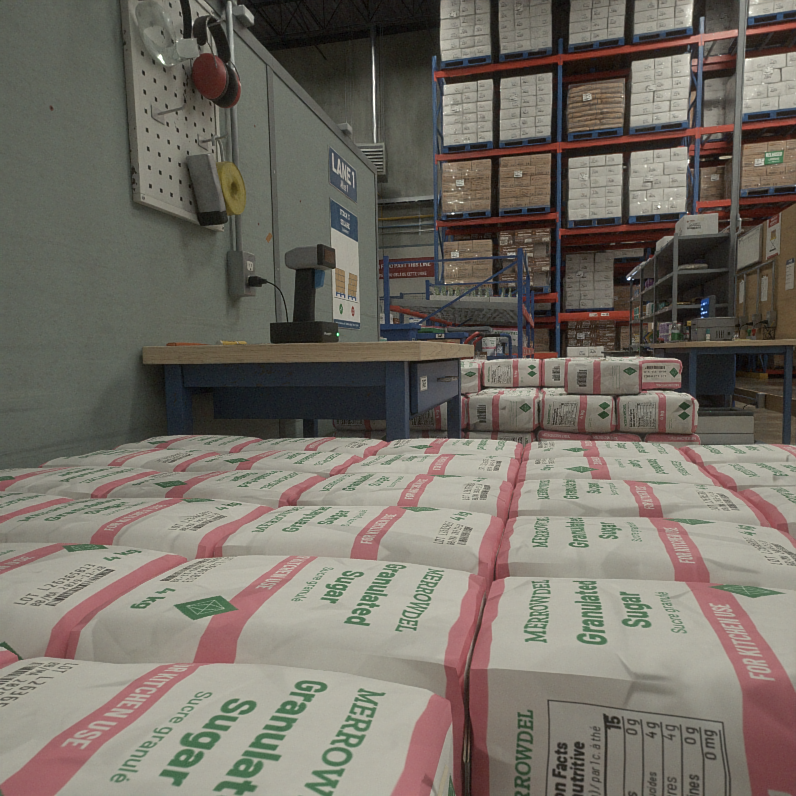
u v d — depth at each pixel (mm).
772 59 11636
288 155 2095
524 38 12562
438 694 325
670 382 2180
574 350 12767
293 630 354
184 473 824
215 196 1487
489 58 12719
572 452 945
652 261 7369
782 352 4336
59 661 332
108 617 382
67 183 1145
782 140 12595
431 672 327
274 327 1308
